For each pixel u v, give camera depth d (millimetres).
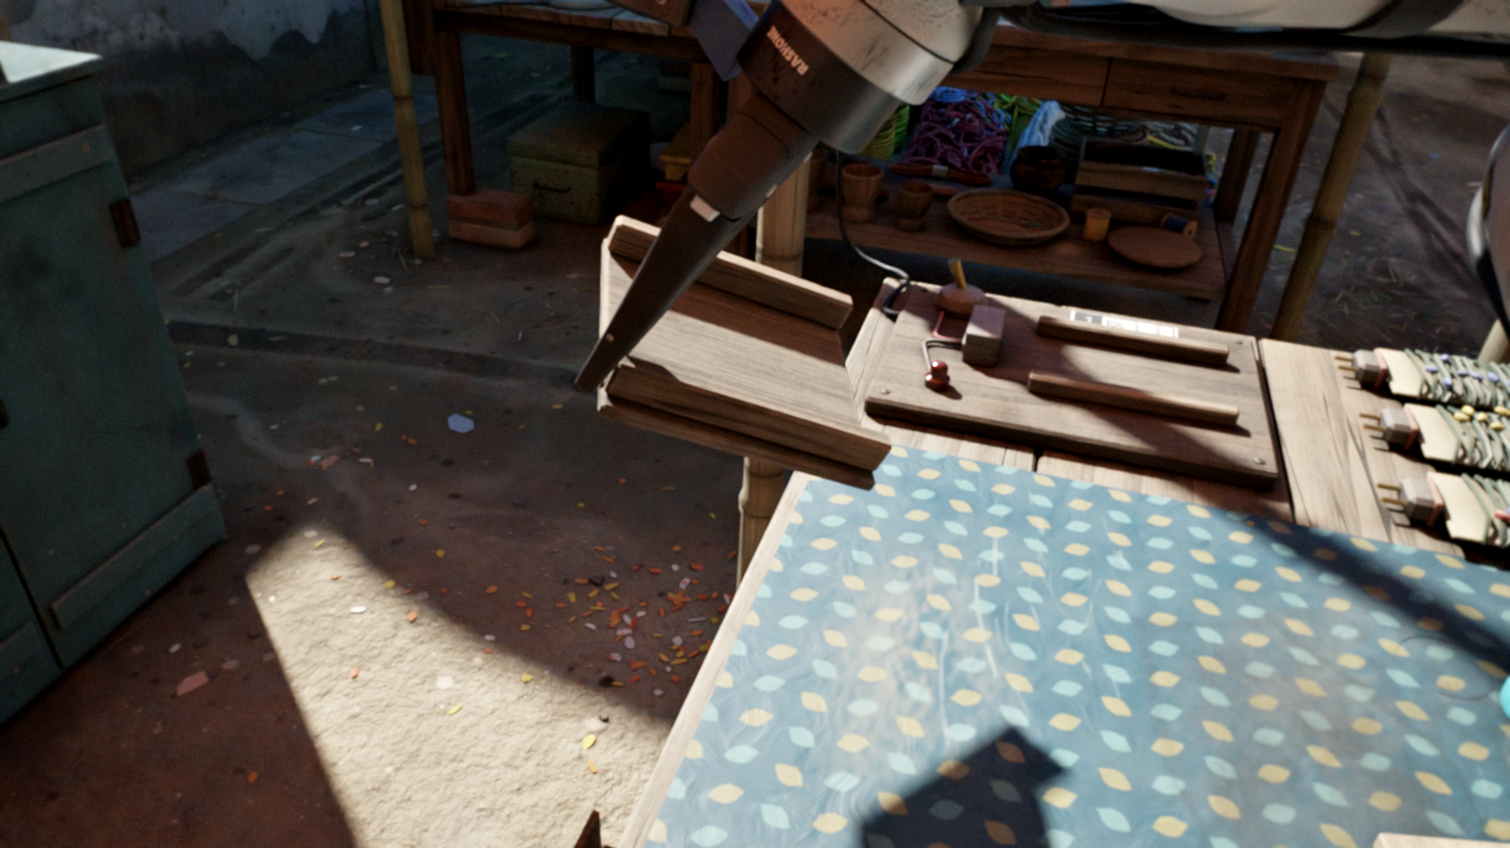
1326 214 2258
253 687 1685
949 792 582
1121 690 651
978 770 595
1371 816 580
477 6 2706
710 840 550
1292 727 632
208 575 1898
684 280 433
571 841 1477
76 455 1608
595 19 2641
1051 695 645
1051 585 730
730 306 611
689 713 621
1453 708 650
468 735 1624
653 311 450
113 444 1672
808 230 2670
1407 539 791
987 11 361
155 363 1722
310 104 4201
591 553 1993
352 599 1862
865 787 582
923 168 3011
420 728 1631
